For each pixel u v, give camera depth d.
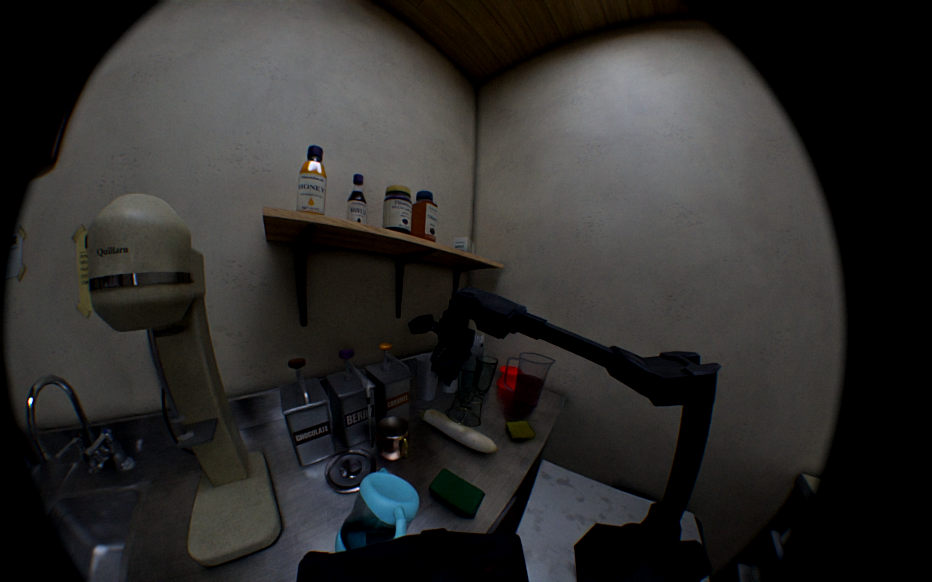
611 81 0.358
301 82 0.347
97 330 0.178
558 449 0.806
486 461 0.453
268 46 0.230
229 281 0.408
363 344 0.741
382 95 0.522
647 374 0.145
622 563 0.149
